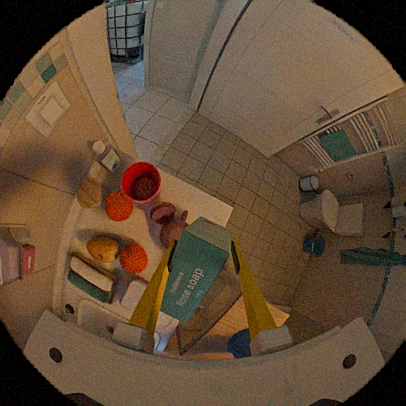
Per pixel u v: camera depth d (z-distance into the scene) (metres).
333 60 0.265
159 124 1.284
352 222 1.134
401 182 0.523
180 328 0.598
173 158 1.308
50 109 0.094
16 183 0.086
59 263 0.283
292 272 1.623
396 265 0.453
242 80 0.802
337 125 0.717
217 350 0.441
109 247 0.333
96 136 0.297
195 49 0.677
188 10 0.264
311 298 1.346
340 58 0.215
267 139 1.317
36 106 0.060
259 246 1.494
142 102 1.238
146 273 0.416
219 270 0.096
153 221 0.435
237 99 1.016
